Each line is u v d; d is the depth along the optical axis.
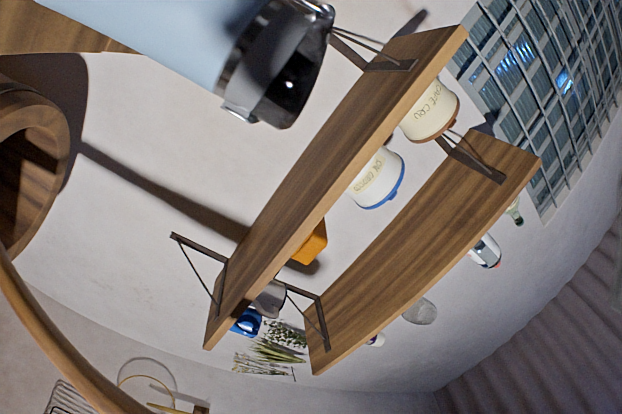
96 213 0.563
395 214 0.704
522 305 1.231
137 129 0.485
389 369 1.257
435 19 0.450
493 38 0.494
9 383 0.346
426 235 0.576
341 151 0.389
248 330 0.538
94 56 0.380
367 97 0.408
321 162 0.439
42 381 0.449
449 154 0.620
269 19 0.113
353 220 0.692
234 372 1.046
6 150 0.306
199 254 0.677
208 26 0.106
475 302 1.050
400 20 0.449
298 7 0.417
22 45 0.103
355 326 0.621
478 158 0.534
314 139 0.546
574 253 1.099
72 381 0.173
